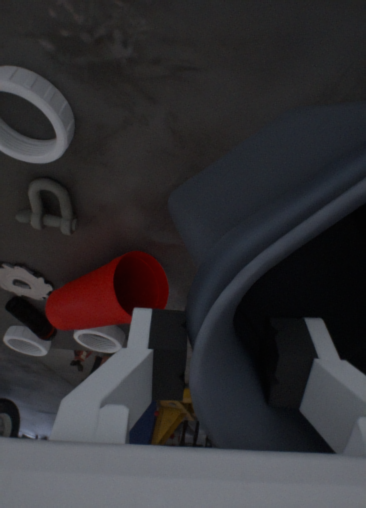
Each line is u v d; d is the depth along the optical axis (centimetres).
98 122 38.3
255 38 29.7
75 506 6.1
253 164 17.8
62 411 8.4
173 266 54.8
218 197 16.2
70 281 60.9
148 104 35.7
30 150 40.6
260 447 10.5
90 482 6.4
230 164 19.5
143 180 43.1
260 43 29.9
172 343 10.3
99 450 7.0
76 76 35.0
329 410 10.0
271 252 8.1
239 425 10.0
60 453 6.9
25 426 645.5
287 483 6.6
